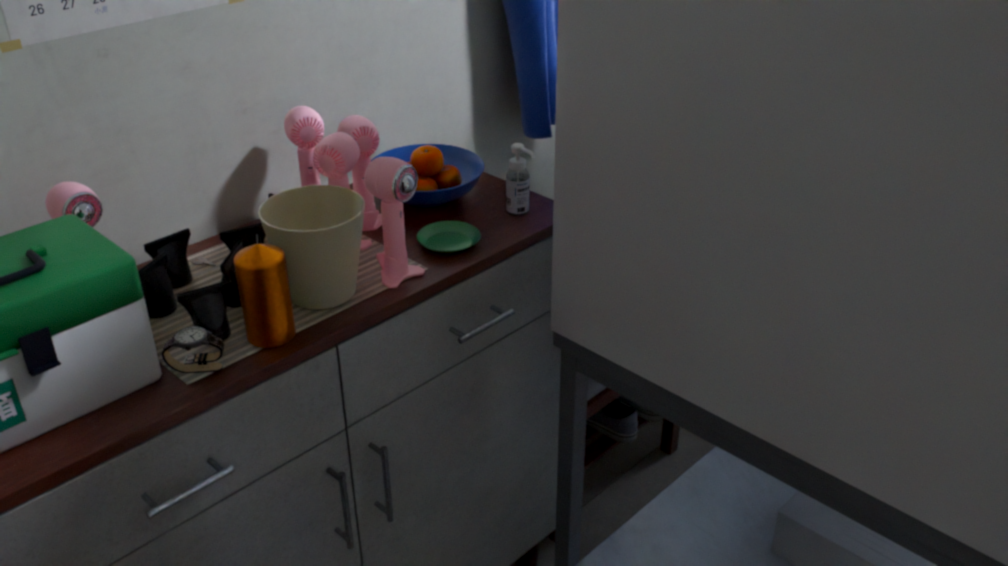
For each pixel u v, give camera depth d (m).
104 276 1.167
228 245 1.488
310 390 1.387
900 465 1.211
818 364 1.244
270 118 1.670
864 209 1.115
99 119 1.448
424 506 1.696
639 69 1.274
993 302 1.046
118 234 1.539
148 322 1.239
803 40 1.091
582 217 1.456
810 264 1.196
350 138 1.516
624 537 1.954
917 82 1.016
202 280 1.509
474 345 1.633
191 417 1.247
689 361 1.408
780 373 1.295
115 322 1.201
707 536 1.955
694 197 1.288
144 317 1.229
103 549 1.220
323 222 1.481
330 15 1.683
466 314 1.587
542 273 1.703
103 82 1.432
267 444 1.363
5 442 1.151
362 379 1.459
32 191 1.413
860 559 1.759
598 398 2.108
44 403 1.169
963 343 1.089
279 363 1.324
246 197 1.692
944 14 0.971
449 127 1.999
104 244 1.220
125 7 1.415
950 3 0.963
